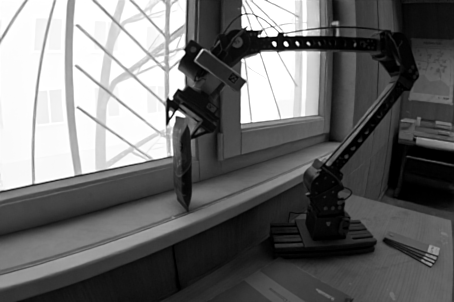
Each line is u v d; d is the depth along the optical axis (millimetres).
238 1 619
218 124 671
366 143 1459
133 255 352
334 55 1166
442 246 521
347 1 1048
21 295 216
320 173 524
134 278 401
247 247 653
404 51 465
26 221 343
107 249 334
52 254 295
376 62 1438
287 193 762
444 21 2129
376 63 1440
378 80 1507
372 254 547
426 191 2560
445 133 1990
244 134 727
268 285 458
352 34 1072
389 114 2057
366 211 786
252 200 561
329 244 541
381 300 390
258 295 430
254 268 529
